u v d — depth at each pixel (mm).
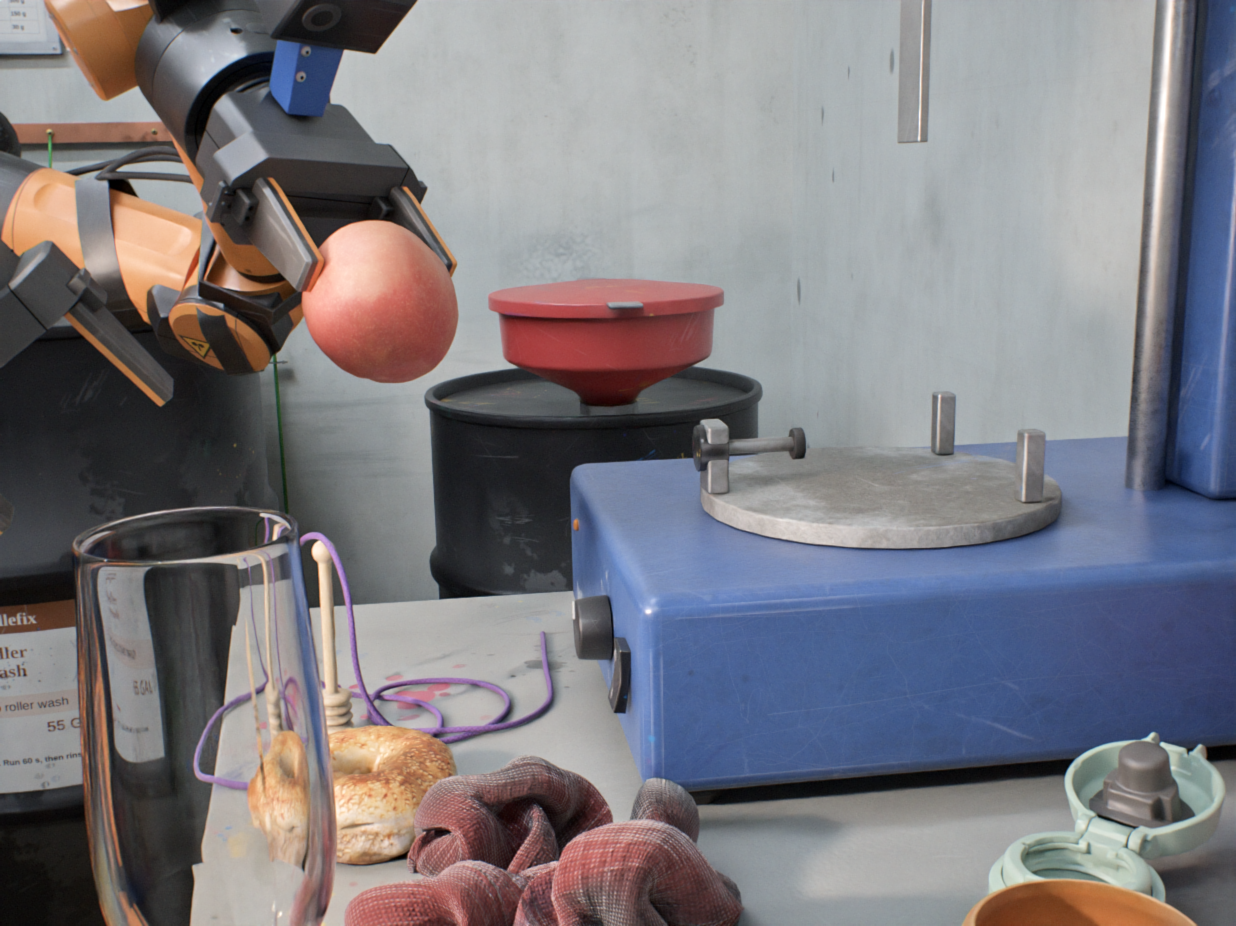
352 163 730
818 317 2177
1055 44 1330
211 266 1008
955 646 647
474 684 818
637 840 491
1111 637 658
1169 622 661
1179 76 746
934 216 1665
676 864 492
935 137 1649
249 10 770
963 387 1604
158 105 769
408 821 611
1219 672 672
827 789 677
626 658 655
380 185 753
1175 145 754
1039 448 720
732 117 2247
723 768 642
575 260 2260
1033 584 647
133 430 1649
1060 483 821
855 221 1967
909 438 1793
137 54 773
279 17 692
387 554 2321
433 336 694
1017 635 650
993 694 655
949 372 1644
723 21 2211
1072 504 771
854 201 1967
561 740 740
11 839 1685
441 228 2215
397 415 2271
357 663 700
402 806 612
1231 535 704
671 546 702
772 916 565
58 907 1714
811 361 2229
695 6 2199
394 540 2317
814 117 2140
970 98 1539
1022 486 724
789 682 638
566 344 1662
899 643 642
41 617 1633
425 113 2172
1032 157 1393
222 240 961
